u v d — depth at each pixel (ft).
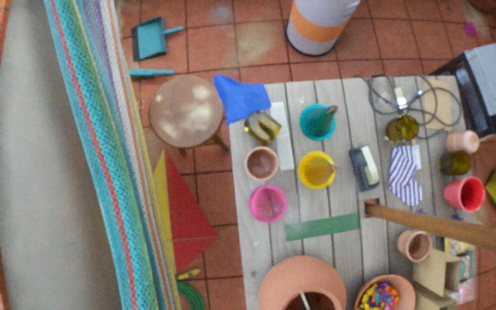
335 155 2.625
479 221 4.879
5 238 2.273
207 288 4.796
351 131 2.648
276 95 2.683
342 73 5.188
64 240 3.253
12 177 2.492
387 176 2.604
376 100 2.680
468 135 2.368
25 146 2.738
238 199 2.585
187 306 4.751
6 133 2.452
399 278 2.355
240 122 2.657
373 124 2.656
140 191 3.182
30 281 2.496
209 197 4.956
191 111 3.572
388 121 2.659
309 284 1.934
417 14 5.343
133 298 2.591
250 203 2.576
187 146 3.527
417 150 2.614
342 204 2.578
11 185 2.464
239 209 2.576
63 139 3.505
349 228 2.554
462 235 1.248
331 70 5.193
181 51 5.231
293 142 2.641
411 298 2.317
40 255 2.745
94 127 2.663
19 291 2.305
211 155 5.029
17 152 2.601
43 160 3.043
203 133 3.544
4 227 2.285
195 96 3.592
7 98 2.480
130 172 2.947
